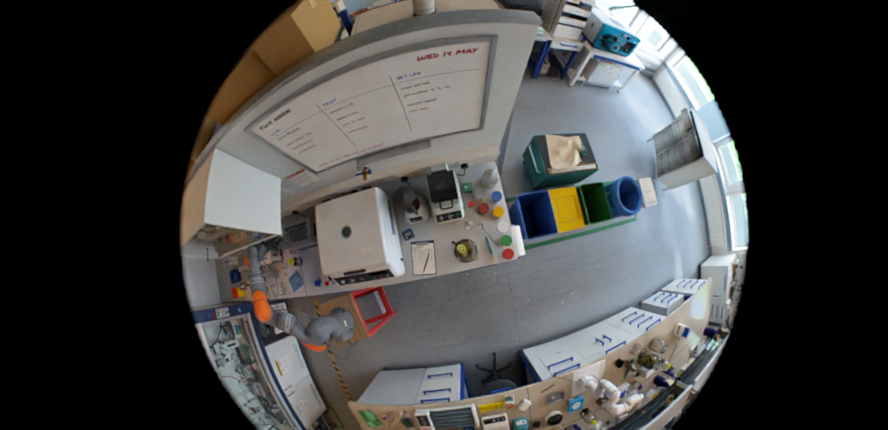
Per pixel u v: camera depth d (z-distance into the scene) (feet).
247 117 1.364
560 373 4.989
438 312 7.718
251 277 3.099
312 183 3.817
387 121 2.691
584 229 7.993
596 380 4.642
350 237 3.881
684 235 7.997
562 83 8.615
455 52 1.724
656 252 7.917
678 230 8.019
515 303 7.753
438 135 3.420
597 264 7.875
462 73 2.077
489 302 7.756
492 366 7.532
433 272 4.909
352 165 3.714
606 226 8.005
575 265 7.873
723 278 5.267
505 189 8.105
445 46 1.616
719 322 4.988
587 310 7.716
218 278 4.791
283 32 0.846
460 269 4.931
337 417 7.125
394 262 4.195
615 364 4.563
